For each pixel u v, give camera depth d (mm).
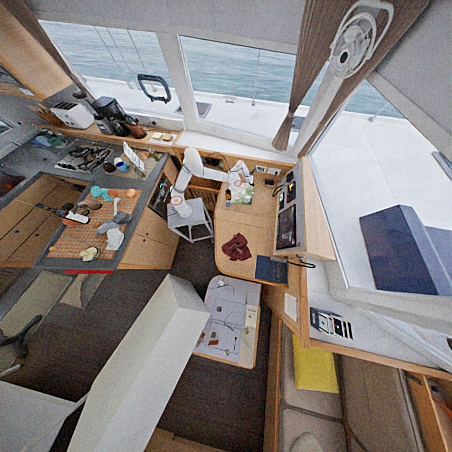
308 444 837
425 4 394
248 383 1265
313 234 740
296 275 862
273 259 820
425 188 1182
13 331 1380
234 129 1273
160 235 1349
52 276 1622
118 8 797
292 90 839
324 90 812
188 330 917
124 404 682
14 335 1320
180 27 804
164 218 1393
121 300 1533
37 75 1018
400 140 1503
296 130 1508
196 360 1325
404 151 1415
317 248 710
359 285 812
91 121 1436
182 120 1345
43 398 1045
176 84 1089
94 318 1450
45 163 1239
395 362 620
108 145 1282
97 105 1121
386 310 491
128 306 1509
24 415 997
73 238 927
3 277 1600
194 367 1302
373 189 1166
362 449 777
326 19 594
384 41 501
